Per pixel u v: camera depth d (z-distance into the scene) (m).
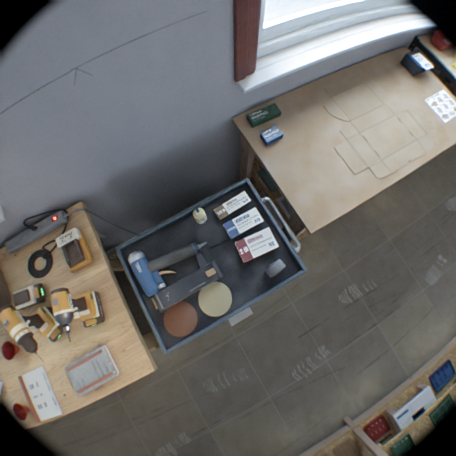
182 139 1.117
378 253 1.822
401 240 1.844
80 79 0.638
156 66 0.732
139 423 1.545
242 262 0.952
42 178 0.867
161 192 1.433
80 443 1.497
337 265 1.806
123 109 0.810
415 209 1.908
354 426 1.387
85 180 1.011
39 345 0.895
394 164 1.068
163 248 0.973
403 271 1.781
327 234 1.869
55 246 0.996
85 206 1.070
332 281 1.777
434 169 2.001
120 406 1.576
